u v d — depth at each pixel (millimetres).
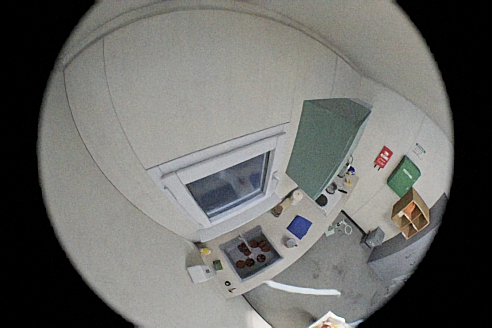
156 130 265
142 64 160
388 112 702
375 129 946
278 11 194
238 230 955
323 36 306
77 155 88
